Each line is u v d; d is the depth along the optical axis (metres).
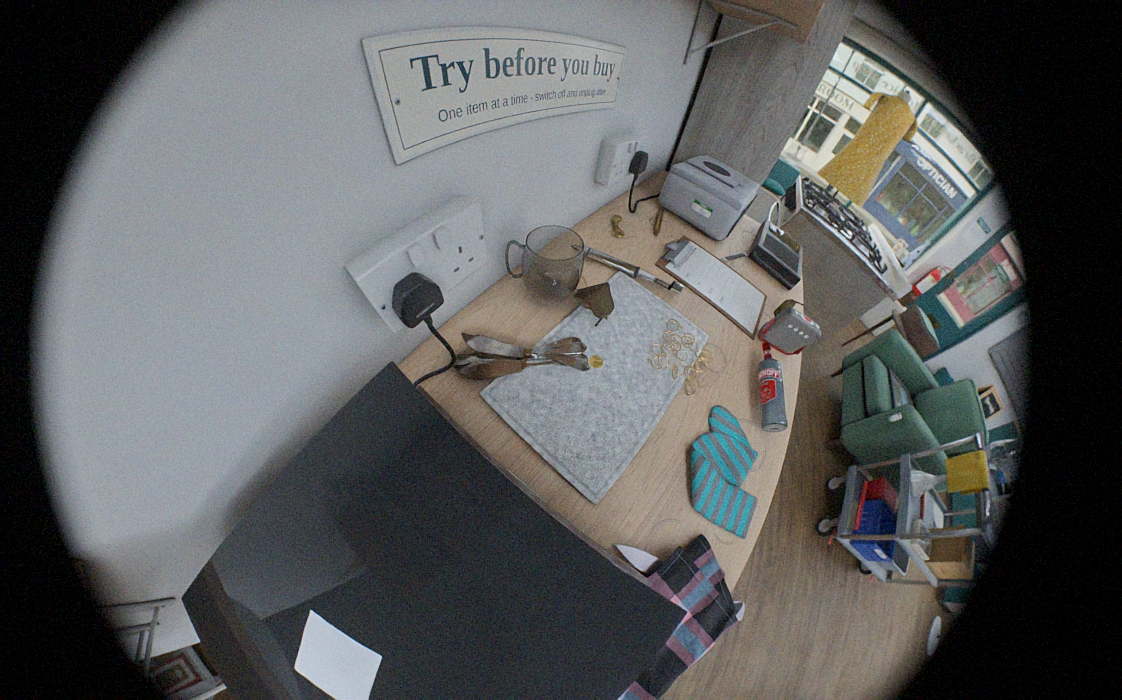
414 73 0.119
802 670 0.412
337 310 0.212
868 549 0.491
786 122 0.357
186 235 0.074
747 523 0.235
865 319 1.490
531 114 0.223
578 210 0.466
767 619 0.615
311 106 0.092
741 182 0.450
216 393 0.136
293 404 0.218
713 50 0.338
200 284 0.096
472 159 0.222
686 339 0.358
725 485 0.260
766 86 0.325
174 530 0.111
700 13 0.223
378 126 0.135
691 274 0.435
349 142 0.128
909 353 0.664
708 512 0.245
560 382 0.324
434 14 0.092
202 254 0.089
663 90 0.371
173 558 0.108
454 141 0.189
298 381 0.212
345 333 0.235
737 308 0.401
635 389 0.322
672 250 0.459
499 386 0.320
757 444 0.288
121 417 0.061
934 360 1.106
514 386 0.320
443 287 0.273
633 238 0.481
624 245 0.467
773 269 0.452
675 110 0.476
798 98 0.291
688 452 0.287
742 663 0.526
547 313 0.380
